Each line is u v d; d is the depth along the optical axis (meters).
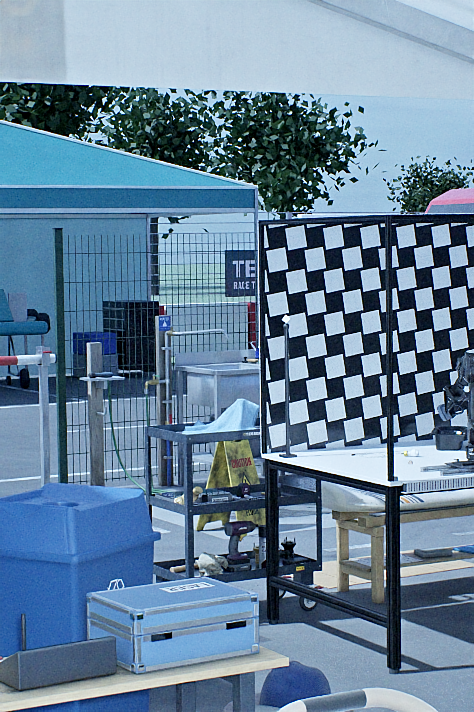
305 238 7.395
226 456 9.649
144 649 3.325
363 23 5.219
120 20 4.805
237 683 3.395
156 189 19.169
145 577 5.718
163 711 6.018
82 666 3.273
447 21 5.309
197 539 9.536
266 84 5.057
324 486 7.934
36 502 5.722
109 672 3.308
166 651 3.353
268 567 7.366
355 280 7.531
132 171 19.483
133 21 4.826
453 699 6.121
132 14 4.823
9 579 5.502
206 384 11.323
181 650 3.372
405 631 7.201
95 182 18.937
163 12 4.872
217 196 19.571
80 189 18.698
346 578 8.035
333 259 7.470
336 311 7.492
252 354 11.962
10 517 5.489
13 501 5.750
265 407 7.323
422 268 7.700
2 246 21.443
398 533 6.457
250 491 7.851
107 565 5.517
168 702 6.135
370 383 7.599
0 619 5.538
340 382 7.522
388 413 6.408
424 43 5.301
